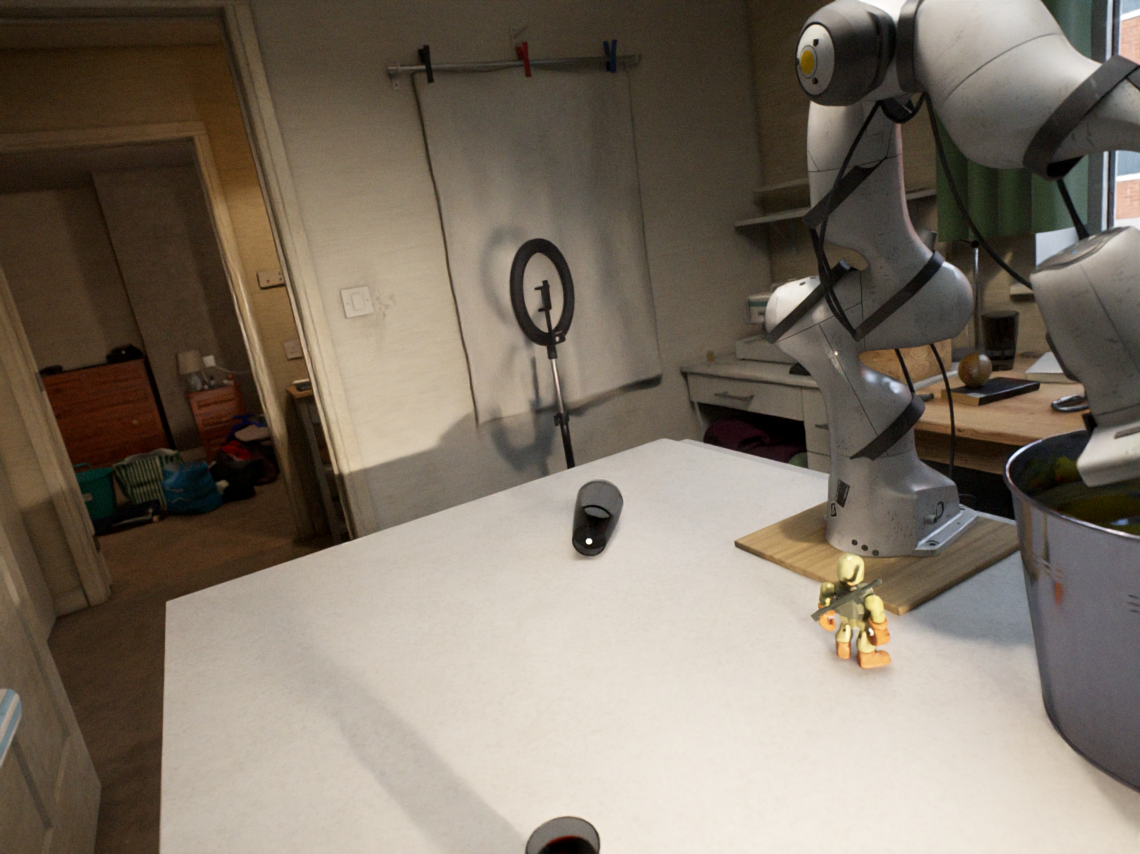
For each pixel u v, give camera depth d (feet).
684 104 8.583
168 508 15.065
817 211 2.948
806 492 4.202
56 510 10.604
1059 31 2.079
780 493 4.252
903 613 2.836
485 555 4.086
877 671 2.534
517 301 6.141
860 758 2.158
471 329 7.607
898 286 2.925
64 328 20.219
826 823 1.954
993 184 6.380
